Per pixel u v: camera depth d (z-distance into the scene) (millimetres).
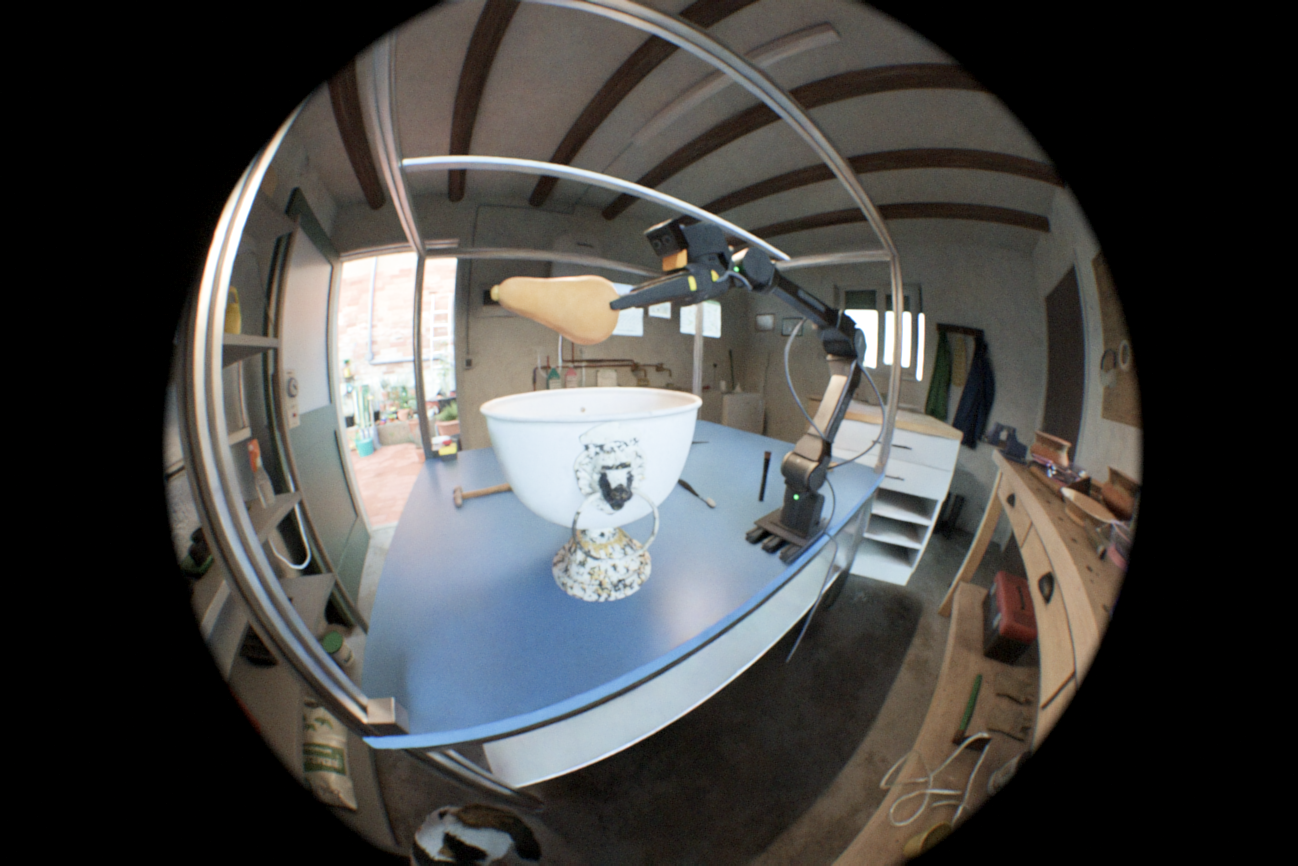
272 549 404
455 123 541
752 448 1216
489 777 231
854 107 446
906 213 1037
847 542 1435
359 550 1122
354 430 3583
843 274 2099
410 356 4340
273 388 349
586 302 229
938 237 1164
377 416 3690
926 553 1344
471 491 691
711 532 594
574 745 444
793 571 484
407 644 243
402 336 4128
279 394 361
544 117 742
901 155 581
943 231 1052
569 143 936
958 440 861
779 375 2972
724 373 3123
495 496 722
